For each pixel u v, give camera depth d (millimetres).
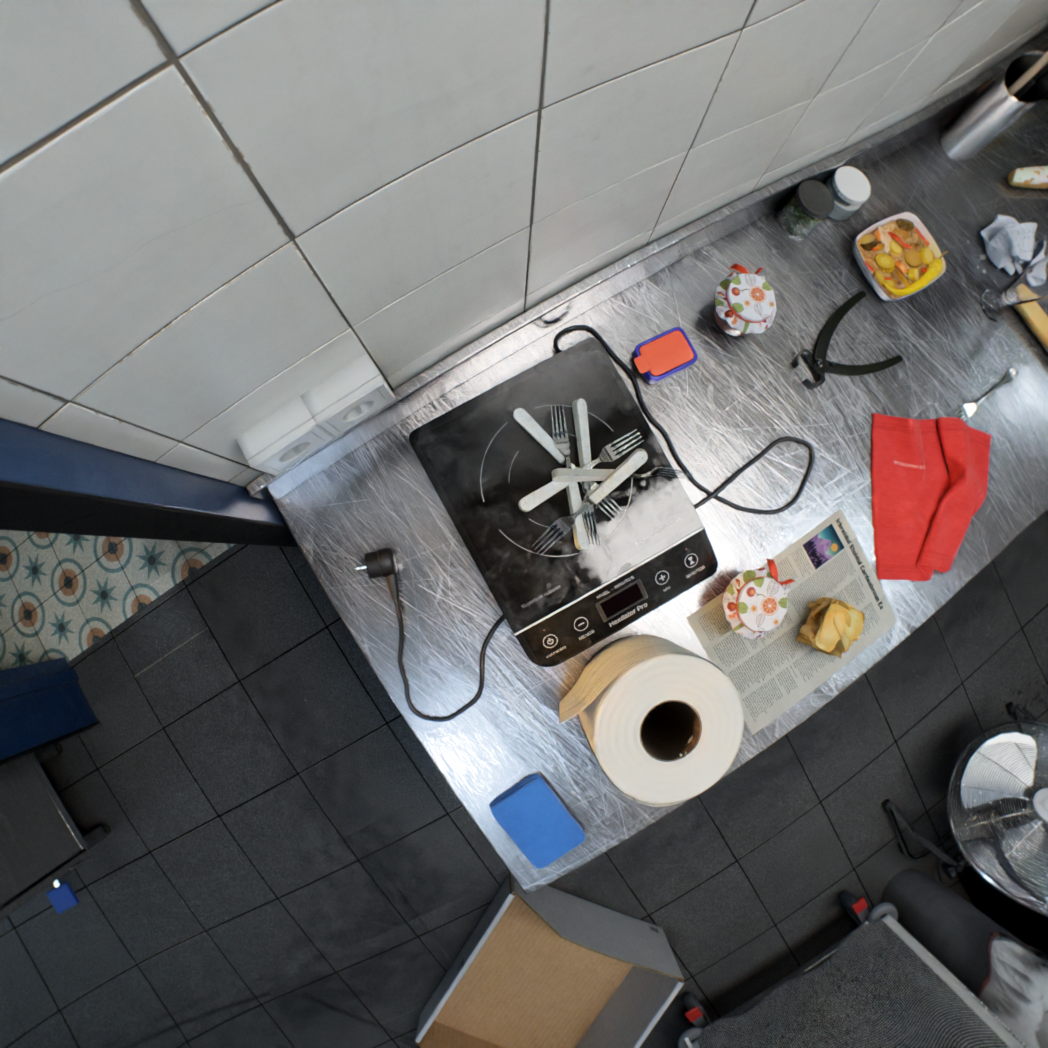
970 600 1824
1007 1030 1210
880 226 974
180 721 1805
